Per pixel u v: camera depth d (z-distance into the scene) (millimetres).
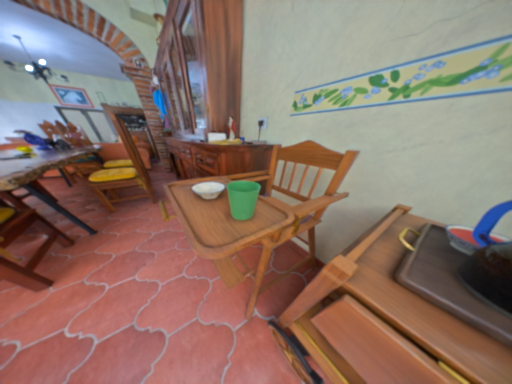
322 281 266
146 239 1123
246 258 971
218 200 439
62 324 615
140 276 830
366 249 296
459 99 346
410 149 436
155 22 1833
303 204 453
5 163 869
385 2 385
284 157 652
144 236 1153
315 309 510
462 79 334
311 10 520
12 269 629
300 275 863
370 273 243
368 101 476
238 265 917
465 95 337
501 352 156
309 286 303
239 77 907
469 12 304
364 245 283
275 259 968
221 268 588
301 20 555
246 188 349
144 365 512
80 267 876
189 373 497
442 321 181
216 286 786
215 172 842
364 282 228
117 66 3444
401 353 171
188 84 1076
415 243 295
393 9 379
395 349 176
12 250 987
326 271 249
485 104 322
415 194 460
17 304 682
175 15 876
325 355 373
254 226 317
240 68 882
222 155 705
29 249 999
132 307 682
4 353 531
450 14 321
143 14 1714
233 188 339
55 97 3897
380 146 490
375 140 495
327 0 476
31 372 491
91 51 2831
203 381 482
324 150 495
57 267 872
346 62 489
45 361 516
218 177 647
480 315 183
